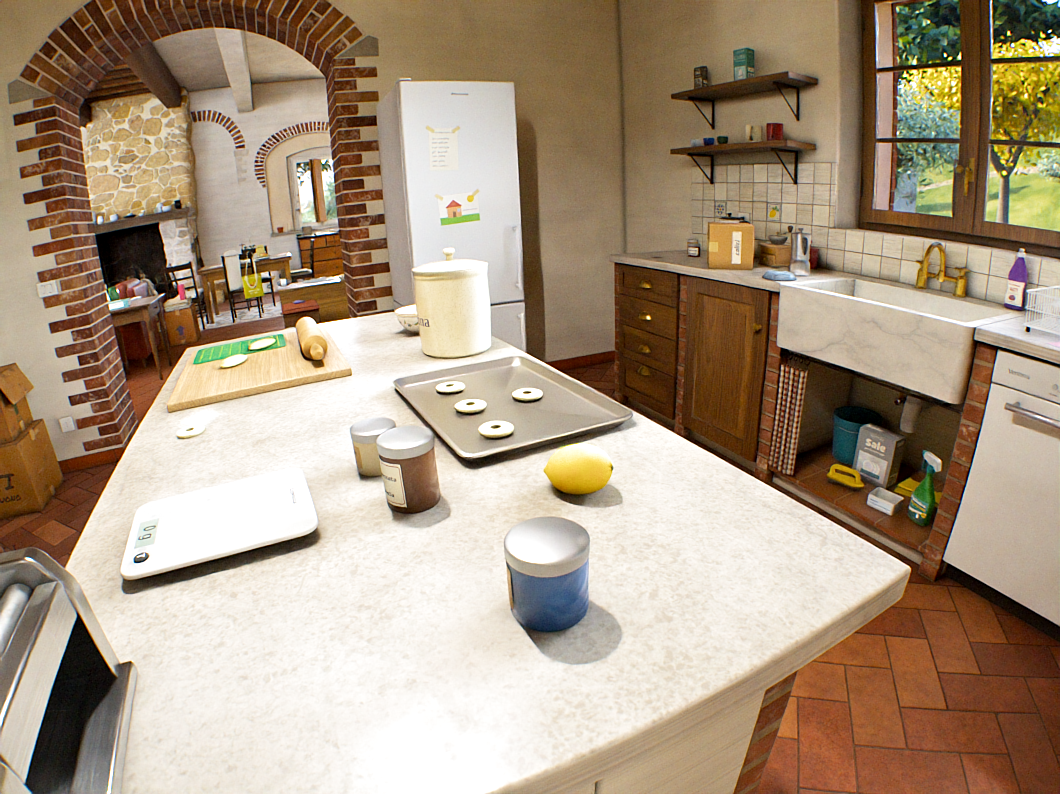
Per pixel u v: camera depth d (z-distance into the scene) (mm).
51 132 2189
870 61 2072
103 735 299
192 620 440
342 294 5921
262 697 365
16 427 2282
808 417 2398
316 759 318
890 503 1906
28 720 219
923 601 1597
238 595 476
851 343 1791
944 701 1220
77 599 323
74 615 316
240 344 1380
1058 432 1210
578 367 4143
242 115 8749
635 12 3193
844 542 512
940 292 1926
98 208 7462
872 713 1236
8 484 2228
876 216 2305
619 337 3221
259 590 484
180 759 305
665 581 483
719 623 427
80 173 2569
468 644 422
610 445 753
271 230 9720
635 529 563
